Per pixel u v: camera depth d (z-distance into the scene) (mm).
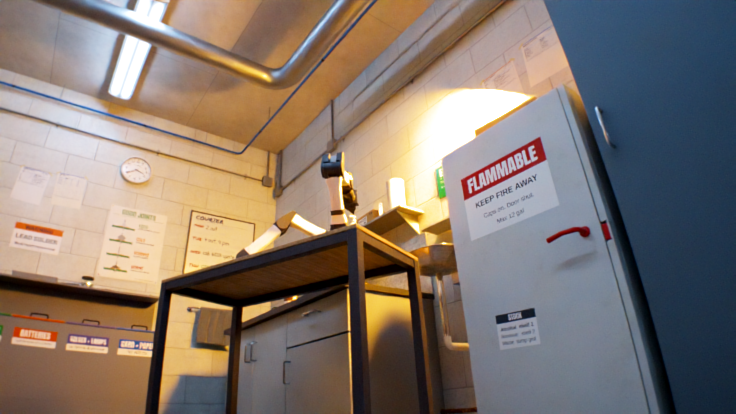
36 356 2367
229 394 2039
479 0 2604
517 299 1362
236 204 4128
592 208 1233
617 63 1257
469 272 1547
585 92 1328
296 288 2060
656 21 1178
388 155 2991
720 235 936
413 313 1685
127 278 3272
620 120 1212
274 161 4611
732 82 978
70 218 3179
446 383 2109
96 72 3393
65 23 2918
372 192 3040
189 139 4034
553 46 2072
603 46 1308
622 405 1026
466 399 1989
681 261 996
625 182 1161
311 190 3825
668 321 986
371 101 3356
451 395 2065
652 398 972
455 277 2125
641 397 995
